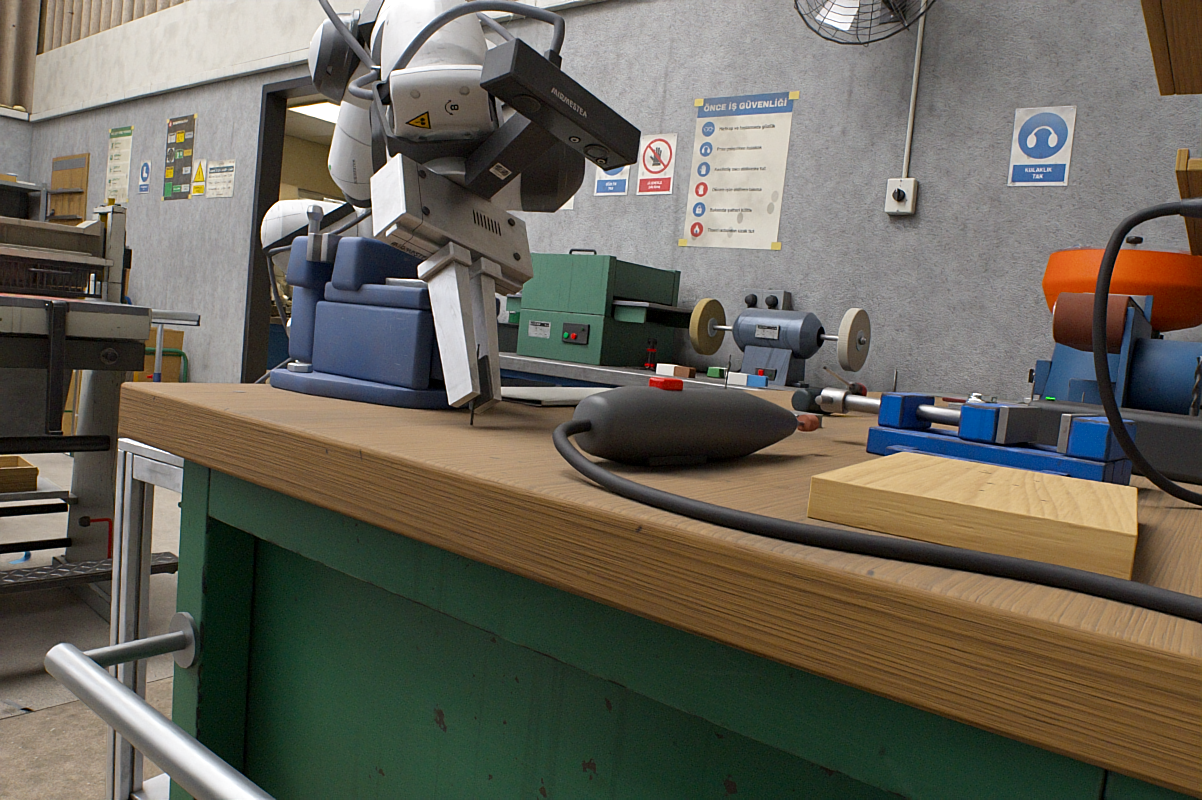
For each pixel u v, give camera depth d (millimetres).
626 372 2299
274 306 5051
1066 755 238
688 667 348
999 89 2283
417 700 512
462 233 578
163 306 5137
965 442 574
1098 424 520
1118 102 2110
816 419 580
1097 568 296
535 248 3301
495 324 571
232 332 4647
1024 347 2252
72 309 2013
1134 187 2091
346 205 1258
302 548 512
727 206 2792
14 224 2181
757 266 2730
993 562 282
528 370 2511
